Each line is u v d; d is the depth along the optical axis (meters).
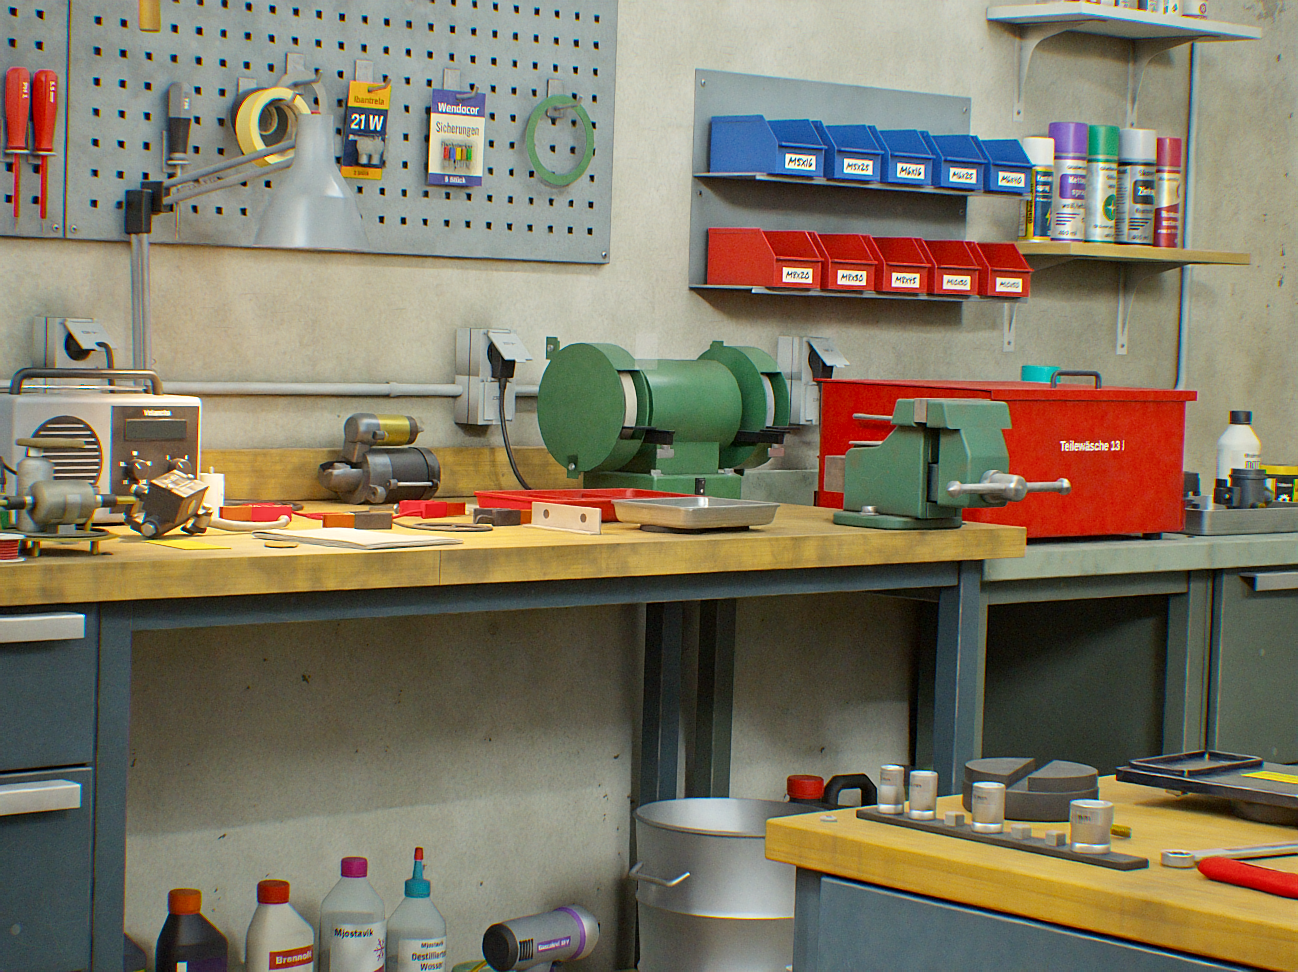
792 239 4.571
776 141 4.455
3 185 3.749
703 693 4.569
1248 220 5.503
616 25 4.417
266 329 4.048
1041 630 4.784
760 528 3.864
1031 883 1.855
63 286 3.832
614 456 4.132
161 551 3.222
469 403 4.251
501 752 4.376
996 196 4.820
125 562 3.094
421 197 4.194
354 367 4.152
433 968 4.033
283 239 3.542
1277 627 4.646
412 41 4.165
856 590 3.918
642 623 4.548
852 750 4.880
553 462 4.384
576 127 4.377
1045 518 4.267
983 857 1.902
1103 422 4.340
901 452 3.931
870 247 4.647
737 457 4.327
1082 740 4.727
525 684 4.399
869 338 4.844
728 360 4.338
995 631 4.852
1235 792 2.063
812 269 4.519
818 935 2.008
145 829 3.969
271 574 3.219
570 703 4.461
